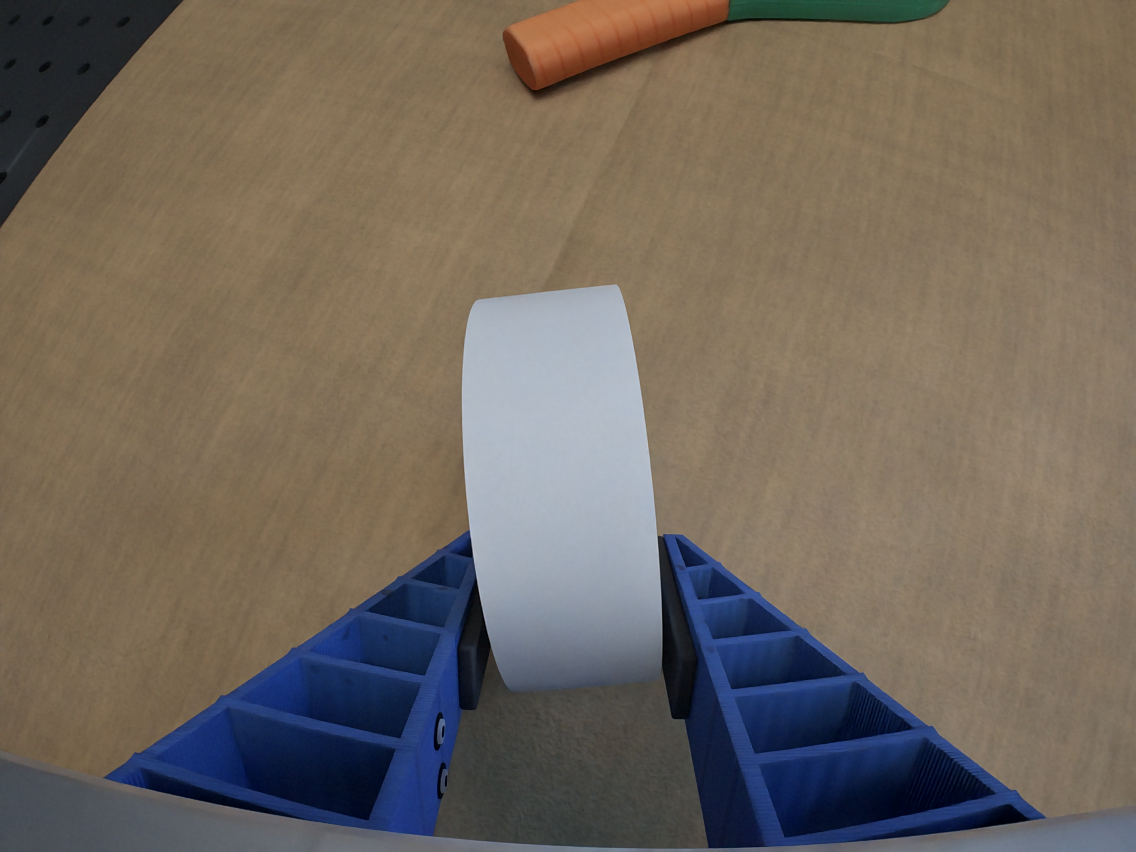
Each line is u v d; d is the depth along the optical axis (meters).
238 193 0.152
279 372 0.134
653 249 0.137
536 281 0.136
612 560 0.064
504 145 0.150
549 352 0.069
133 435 0.131
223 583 0.119
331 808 0.052
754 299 0.131
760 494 0.118
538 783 0.104
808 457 0.120
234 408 0.132
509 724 0.108
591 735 0.106
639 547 0.064
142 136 0.164
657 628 0.067
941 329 0.126
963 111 0.146
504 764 0.106
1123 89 0.147
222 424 0.131
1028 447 0.117
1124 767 0.095
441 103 0.156
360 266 0.141
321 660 0.059
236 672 0.113
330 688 0.060
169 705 0.112
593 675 0.073
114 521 0.125
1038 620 0.106
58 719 0.111
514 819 0.102
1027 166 0.139
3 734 0.111
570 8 0.145
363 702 0.059
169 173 0.157
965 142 0.142
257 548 0.121
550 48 0.142
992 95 0.148
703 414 0.124
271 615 0.117
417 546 0.119
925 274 0.131
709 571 0.085
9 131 0.180
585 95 0.153
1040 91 0.148
